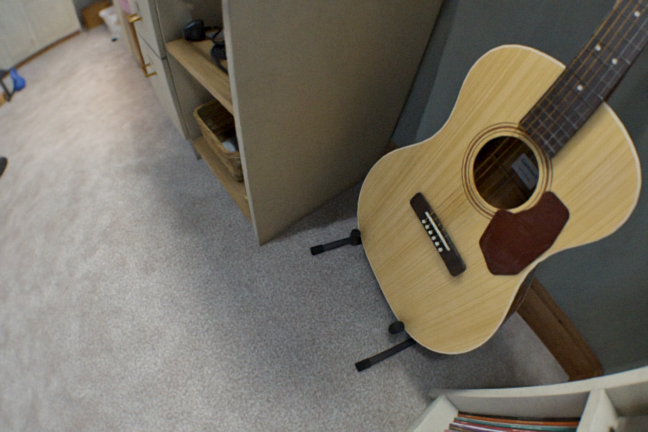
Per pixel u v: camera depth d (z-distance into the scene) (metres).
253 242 0.674
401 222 0.455
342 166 0.659
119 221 0.650
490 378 0.532
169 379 0.465
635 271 0.300
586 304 0.440
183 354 0.500
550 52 0.299
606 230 0.169
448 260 0.362
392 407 0.490
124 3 0.665
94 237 0.610
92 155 0.775
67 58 1.337
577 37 0.240
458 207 0.347
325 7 0.272
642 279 0.286
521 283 0.273
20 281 0.481
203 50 0.434
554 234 0.225
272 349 0.538
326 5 0.271
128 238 0.627
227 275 0.617
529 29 0.305
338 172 0.668
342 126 0.520
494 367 0.548
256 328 0.558
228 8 0.204
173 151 0.819
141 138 0.842
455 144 0.337
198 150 0.716
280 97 0.352
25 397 0.322
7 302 0.434
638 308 0.302
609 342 0.390
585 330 0.457
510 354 0.568
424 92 0.581
